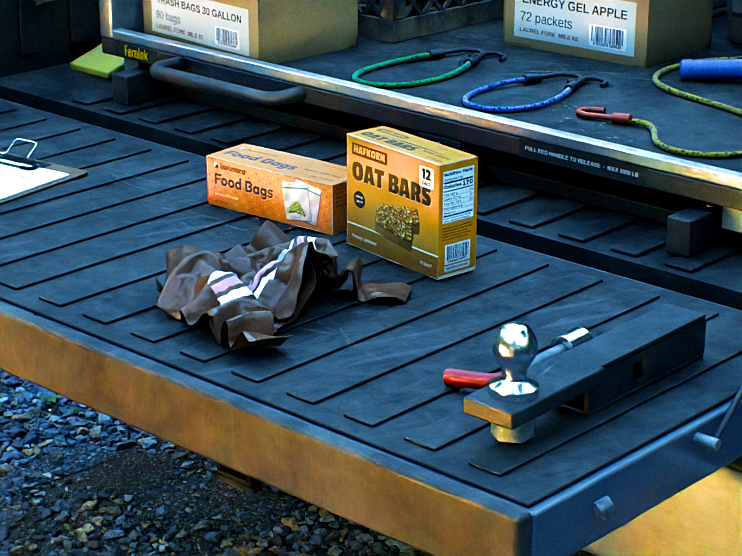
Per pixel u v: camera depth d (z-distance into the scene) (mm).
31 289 2228
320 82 2732
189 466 3675
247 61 2827
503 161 2633
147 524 3454
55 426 3855
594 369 1871
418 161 2232
